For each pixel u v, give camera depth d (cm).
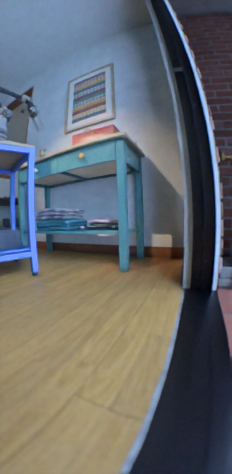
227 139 91.8
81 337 37.6
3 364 25.2
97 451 11.0
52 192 162.1
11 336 35.1
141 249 118.7
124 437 13.2
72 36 112.2
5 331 36.7
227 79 82.0
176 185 111.8
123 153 86.6
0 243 77.1
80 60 135.2
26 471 6.5
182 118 57.8
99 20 93.5
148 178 120.0
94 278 82.4
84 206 146.4
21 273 88.8
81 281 78.3
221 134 93.3
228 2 46.5
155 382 23.1
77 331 40.1
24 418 14.6
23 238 131.2
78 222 127.5
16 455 8.3
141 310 50.4
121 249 91.7
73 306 54.0
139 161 113.3
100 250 141.8
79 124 140.5
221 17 64.0
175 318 43.9
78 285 73.2
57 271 94.2
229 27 65.1
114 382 23.9
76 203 149.9
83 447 11.5
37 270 85.7
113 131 96.4
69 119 145.2
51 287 70.3
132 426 14.9
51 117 157.2
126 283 74.5
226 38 70.6
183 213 111.6
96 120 131.3
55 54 135.9
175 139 108.0
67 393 21.0
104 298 60.1
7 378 21.9
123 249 91.1
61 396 20.2
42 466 7.8
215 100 90.1
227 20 62.8
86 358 30.3
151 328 40.5
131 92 117.0
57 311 50.2
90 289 68.7
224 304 47.2
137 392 21.3
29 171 80.0
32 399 18.6
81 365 28.2
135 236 128.6
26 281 76.5
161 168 115.1
